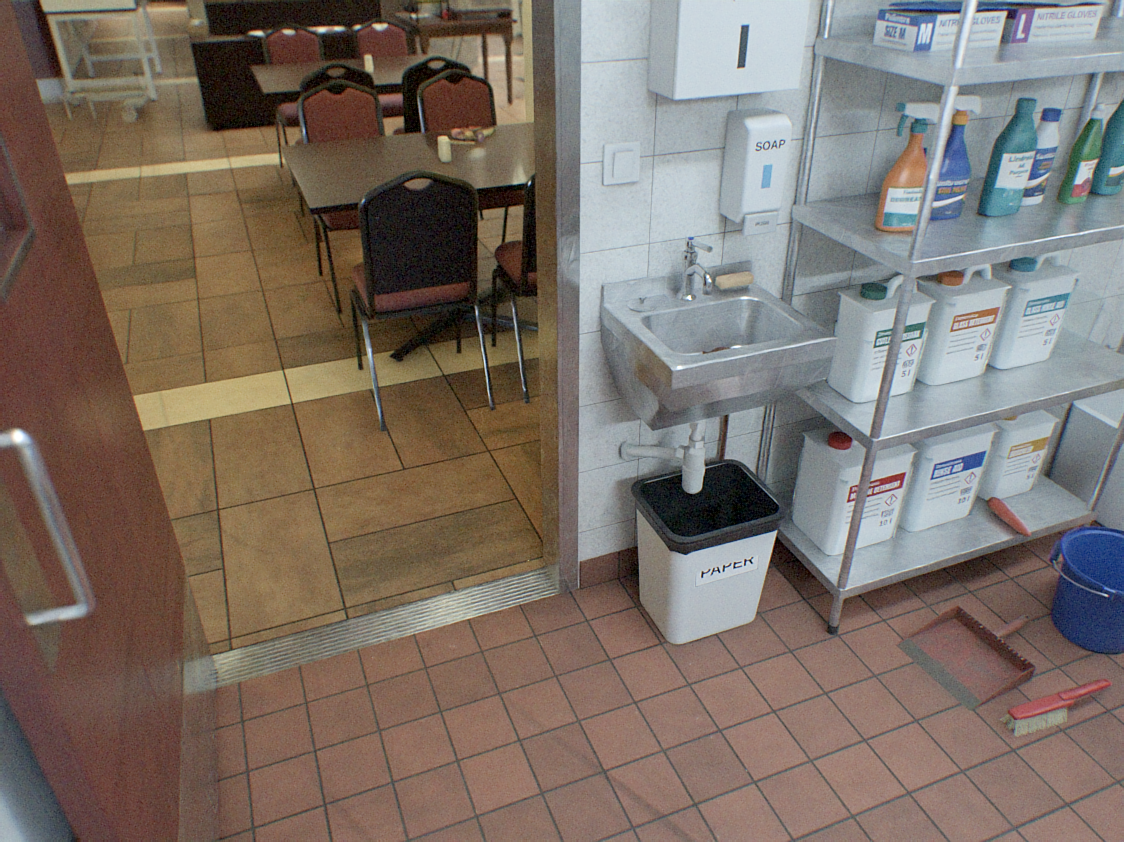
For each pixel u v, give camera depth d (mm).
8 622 908
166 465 3006
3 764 1054
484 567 2542
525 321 3892
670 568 2131
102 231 5099
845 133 2044
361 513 2767
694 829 1829
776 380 1861
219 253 4776
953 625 2327
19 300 1139
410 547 2622
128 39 11855
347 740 2026
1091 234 1905
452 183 2796
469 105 4338
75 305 1447
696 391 1792
